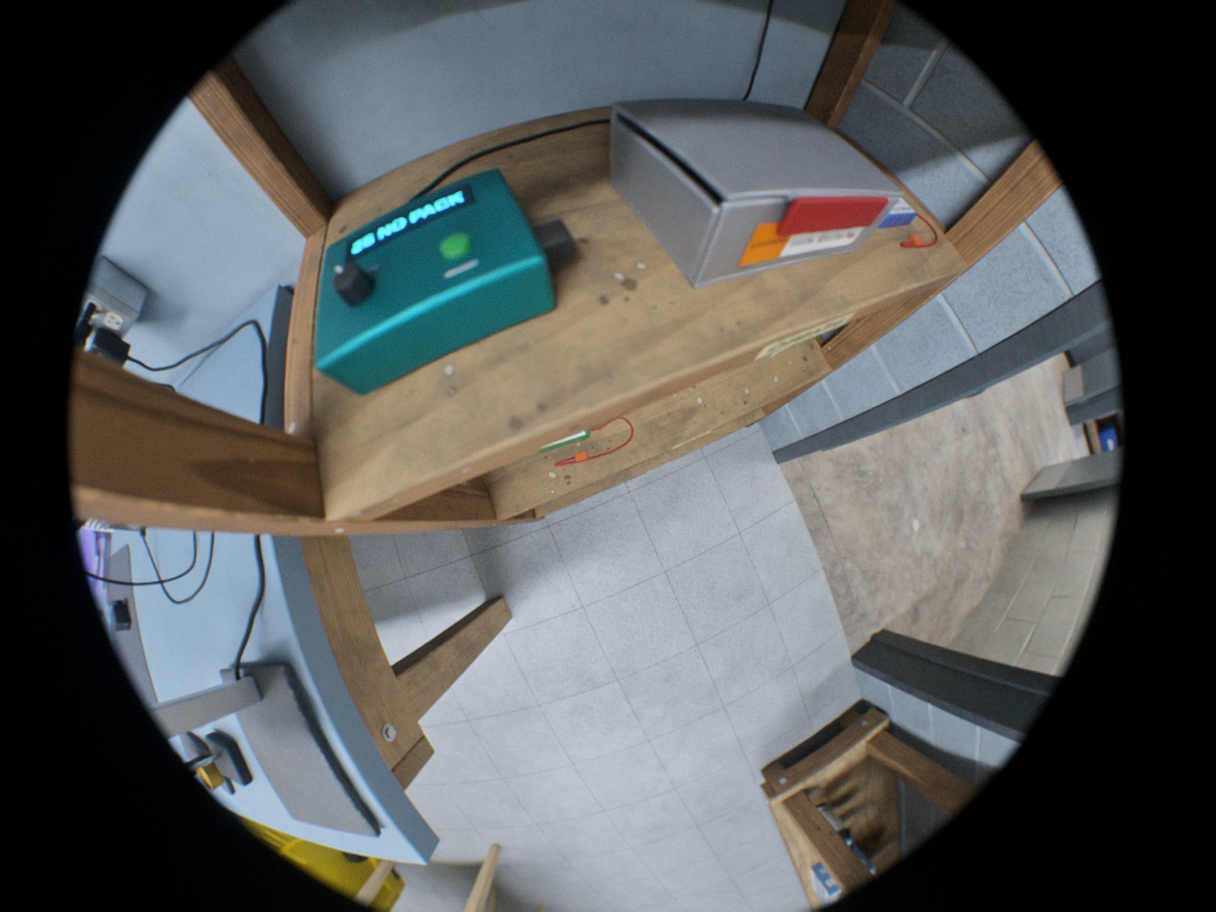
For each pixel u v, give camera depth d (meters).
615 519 1.047
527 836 0.660
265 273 0.293
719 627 0.934
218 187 0.151
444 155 0.276
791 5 0.155
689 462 1.094
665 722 0.837
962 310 0.304
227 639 0.179
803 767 0.628
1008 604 0.646
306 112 0.158
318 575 0.300
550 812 0.711
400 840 0.126
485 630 0.740
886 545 0.975
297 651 0.186
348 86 0.161
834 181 0.140
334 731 0.165
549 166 0.255
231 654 0.174
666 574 0.993
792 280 0.211
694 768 0.767
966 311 0.297
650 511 1.052
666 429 0.593
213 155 0.118
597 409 0.192
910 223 0.251
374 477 0.174
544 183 0.246
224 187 0.158
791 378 0.619
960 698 0.350
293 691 0.163
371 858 0.462
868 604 0.914
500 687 0.884
